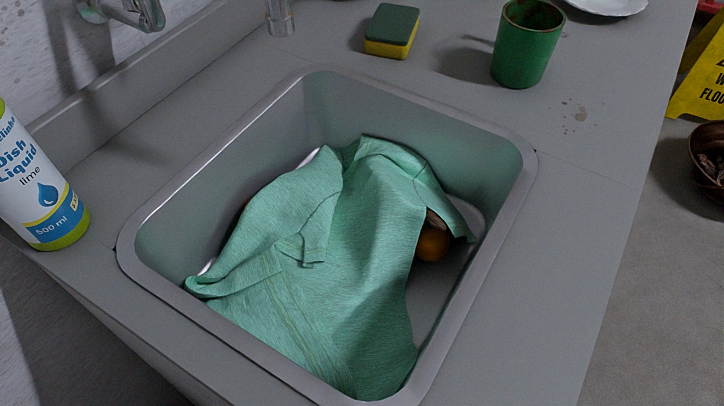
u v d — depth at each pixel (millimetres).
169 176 537
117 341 793
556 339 420
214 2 639
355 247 583
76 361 726
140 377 898
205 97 623
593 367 1294
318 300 540
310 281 555
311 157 735
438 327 423
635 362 1303
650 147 569
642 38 712
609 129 588
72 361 718
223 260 599
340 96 677
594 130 587
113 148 564
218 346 415
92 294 446
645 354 1317
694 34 2174
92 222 497
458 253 628
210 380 397
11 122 381
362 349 545
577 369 404
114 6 485
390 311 574
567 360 408
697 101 1842
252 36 710
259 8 706
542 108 612
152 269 497
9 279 565
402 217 555
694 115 1935
